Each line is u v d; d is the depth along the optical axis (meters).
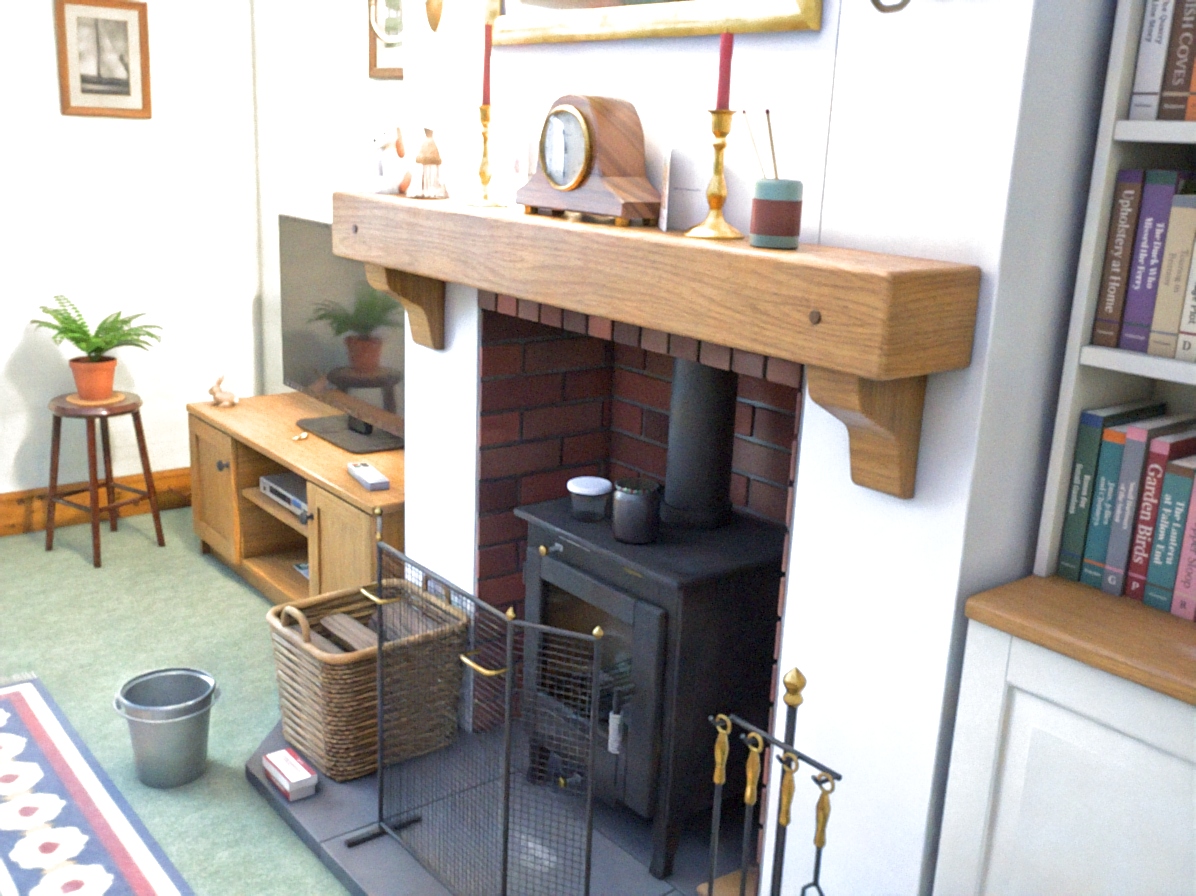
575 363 2.631
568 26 2.074
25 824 2.356
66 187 3.821
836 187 1.685
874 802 1.780
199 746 2.527
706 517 2.282
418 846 2.192
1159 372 1.505
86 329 3.713
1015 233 1.504
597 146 1.885
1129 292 1.549
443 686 2.577
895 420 1.580
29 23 3.649
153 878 2.206
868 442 1.640
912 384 1.585
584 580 2.220
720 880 2.180
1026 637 1.519
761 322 1.574
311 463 3.133
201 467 3.711
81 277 3.912
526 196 2.052
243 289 4.264
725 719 1.753
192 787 2.517
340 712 2.433
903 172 1.593
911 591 1.674
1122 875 1.476
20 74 3.666
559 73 2.143
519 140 2.121
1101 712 1.468
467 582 2.634
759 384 2.352
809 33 1.687
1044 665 1.522
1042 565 1.667
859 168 1.649
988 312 1.520
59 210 3.824
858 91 1.634
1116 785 1.466
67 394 3.779
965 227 1.530
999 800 1.612
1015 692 1.570
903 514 1.667
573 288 1.884
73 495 3.847
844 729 1.808
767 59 1.754
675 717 2.105
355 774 2.496
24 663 3.045
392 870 2.201
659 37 1.920
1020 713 1.566
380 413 3.238
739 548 2.191
